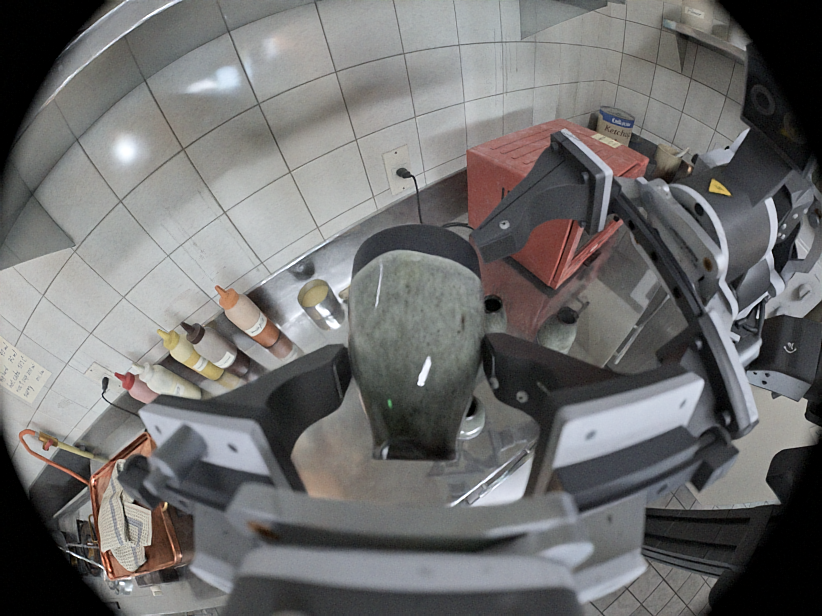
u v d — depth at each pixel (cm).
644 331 76.9
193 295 49.6
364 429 44.6
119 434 47.6
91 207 24.5
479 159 48.4
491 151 48.2
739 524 7.4
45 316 23.6
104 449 44.5
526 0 37.9
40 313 22.3
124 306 38.6
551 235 44.4
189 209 38.9
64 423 33.9
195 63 23.4
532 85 62.6
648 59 52.7
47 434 27.6
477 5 37.9
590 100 80.5
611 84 74.5
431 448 9.3
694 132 56.0
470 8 38.1
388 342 10.1
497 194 50.6
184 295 48.1
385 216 67.4
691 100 48.9
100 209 26.1
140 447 37.7
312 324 59.2
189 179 35.7
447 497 36.1
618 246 57.8
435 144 62.0
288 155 44.8
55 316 25.8
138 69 14.0
